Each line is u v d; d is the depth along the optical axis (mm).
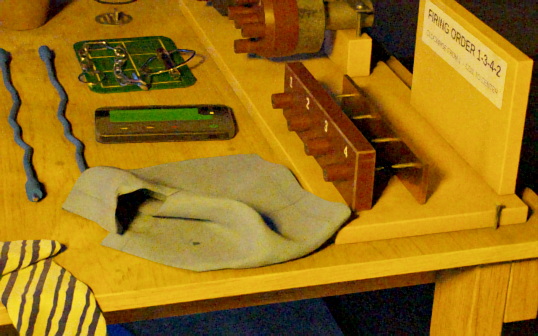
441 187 1200
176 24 1662
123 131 1311
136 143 1312
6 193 1197
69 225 1143
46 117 1366
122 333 2350
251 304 1219
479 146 1218
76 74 1485
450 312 1241
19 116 1366
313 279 1091
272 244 1077
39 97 1417
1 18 1612
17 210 1166
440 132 1309
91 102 1409
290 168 1246
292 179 1212
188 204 1111
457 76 1252
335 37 1480
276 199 1190
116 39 1593
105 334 1049
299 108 1280
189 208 1113
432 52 1309
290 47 1419
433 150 1277
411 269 1118
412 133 1315
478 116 1213
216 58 1523
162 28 1645
